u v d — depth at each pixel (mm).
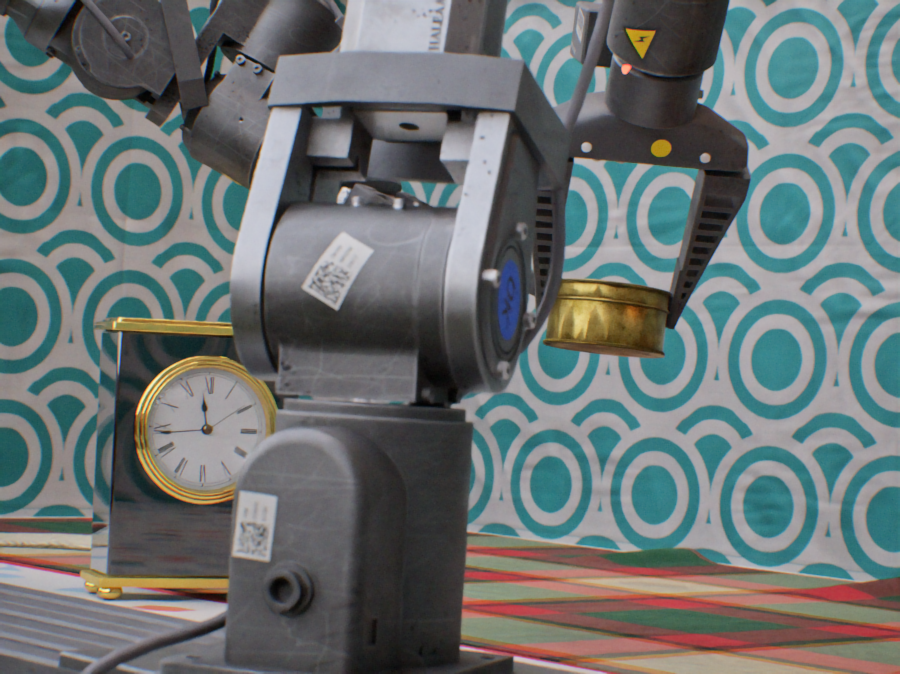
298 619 641
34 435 1907
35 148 1901
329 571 638
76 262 1934
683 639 1232
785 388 1802
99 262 1951
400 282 664
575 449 1967
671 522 1881
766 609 1440
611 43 1127
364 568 638
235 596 649
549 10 2026
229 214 2054
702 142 1155
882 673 1054
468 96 685
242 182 1270
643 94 1128
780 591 1581
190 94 1250
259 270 677
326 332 674
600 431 1947
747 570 1763
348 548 636
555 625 1266
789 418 1797
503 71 688
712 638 1246
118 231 1965
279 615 643
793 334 1799
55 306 1920
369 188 1214
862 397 1746
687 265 1211
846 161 1772
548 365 1998
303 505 642
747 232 1841
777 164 1822
